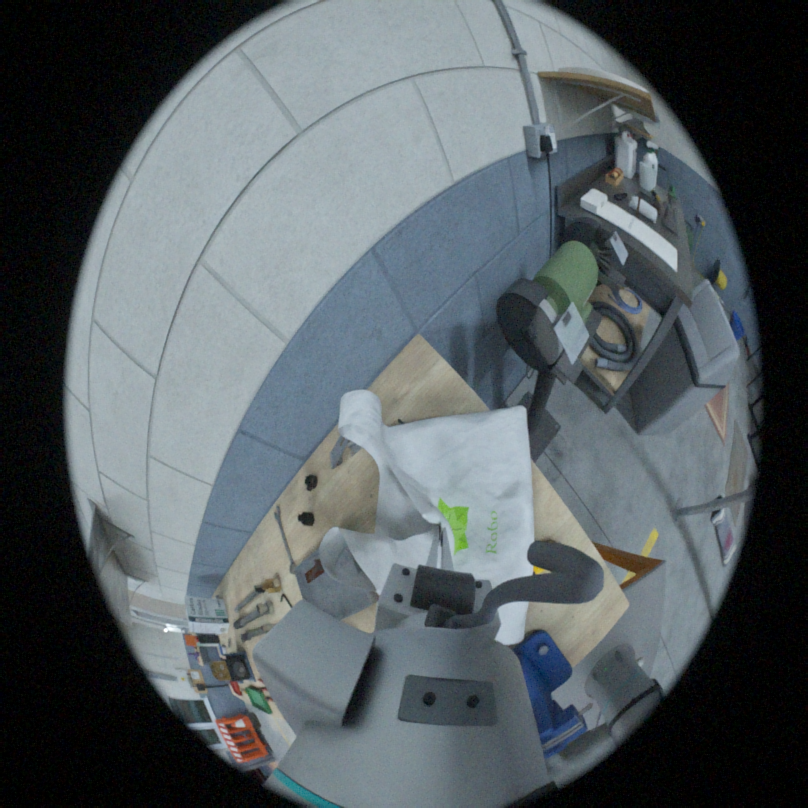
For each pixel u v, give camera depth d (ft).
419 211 1.063
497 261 1.677
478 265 1.588
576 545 0.681
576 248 0.946
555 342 0.960
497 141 0.881
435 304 1.595
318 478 1.570
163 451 0.665
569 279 0.926
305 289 0.979
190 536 1.102
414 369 1.531
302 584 1.192
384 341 1.532
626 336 2.434
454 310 1.760
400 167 0.822
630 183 1.060
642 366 1.560
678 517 1.097
